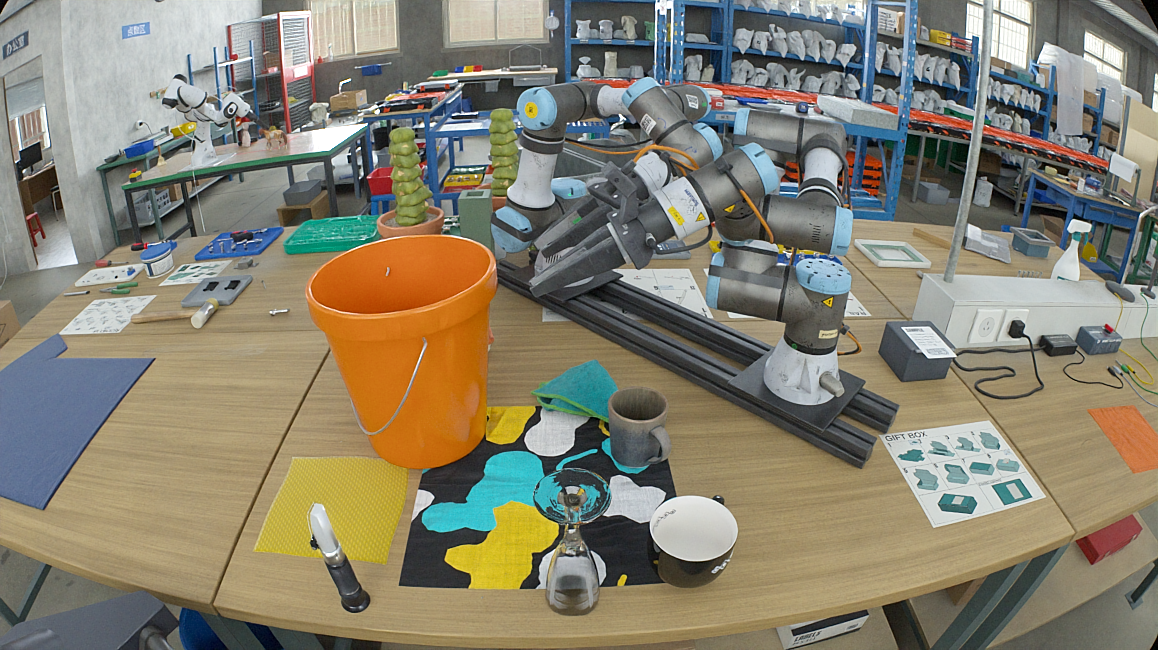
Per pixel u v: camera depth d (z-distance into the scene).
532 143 0.982
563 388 0.949
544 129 0.967
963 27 6.741
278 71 6.032
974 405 0.925
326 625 0.582
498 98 7.434
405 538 0.710
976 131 0.942
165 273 1.473
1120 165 3.039
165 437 0.846
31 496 0.652
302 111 7.295
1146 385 0.927
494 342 1.133
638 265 0.626
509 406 0.959
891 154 6.880
